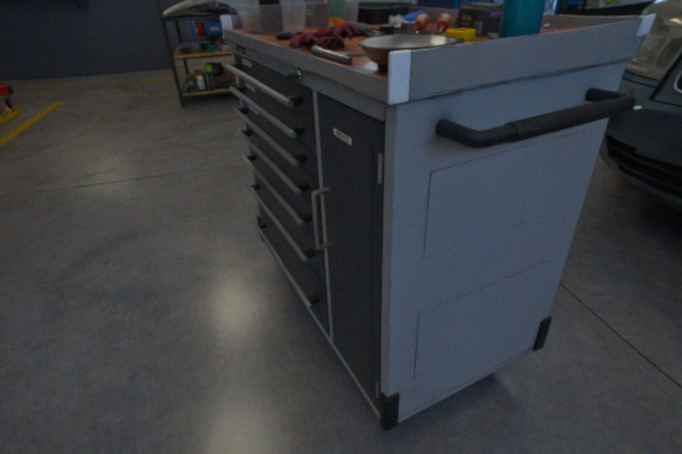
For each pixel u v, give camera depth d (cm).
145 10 559.5
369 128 65.2
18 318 154.1
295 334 141.1
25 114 409.9
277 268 173.8
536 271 94.6
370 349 90.7
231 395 121.5
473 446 105.5
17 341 144.0
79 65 572.4
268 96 108.4
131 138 332.0
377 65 64.3
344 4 121.9
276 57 90.9
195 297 160.1
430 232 71.8
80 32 554.4
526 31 66.0
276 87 100.6
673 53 152.5
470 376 103.4
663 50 150.5
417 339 84.9
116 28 561.6
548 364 126.3
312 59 74.2
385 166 63.8
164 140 324.3
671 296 150.1
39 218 221.2
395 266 71.9
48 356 137.3
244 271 173.1
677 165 141.3
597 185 227.8
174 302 158.1
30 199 242.0
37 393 125.2
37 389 126.4
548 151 76.7
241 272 172.5
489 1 906.1
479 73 60.3
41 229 210.9
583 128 78.8
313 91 81.6
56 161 294.4
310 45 86.4
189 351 136.7
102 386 126.0
